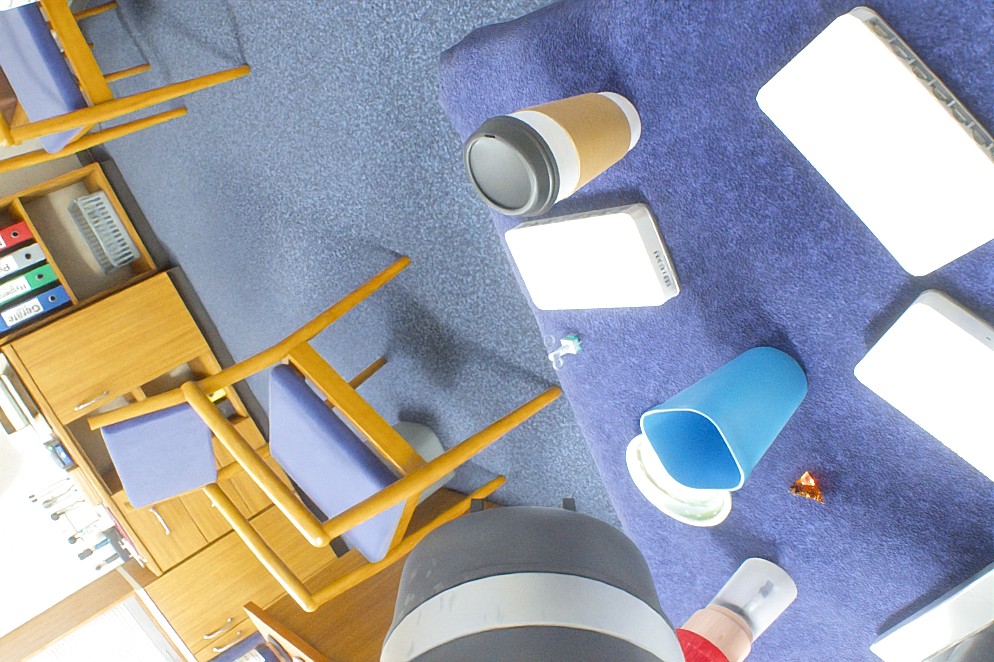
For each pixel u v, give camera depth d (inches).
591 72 20.06
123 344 127.60
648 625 7.18
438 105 65.16
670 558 29.07
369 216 82.10
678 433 20.33
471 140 18.07
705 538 26.97
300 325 110.35
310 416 69.56
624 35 18.78
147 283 130.00
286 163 88.89
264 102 85.28
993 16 12.82
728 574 26.89
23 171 134.01
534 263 24.41
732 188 18.95
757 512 24.28
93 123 82.85
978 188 13.76
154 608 128.77
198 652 132.87
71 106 74.79
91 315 124.77
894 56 13.63
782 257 18.85
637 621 7.12
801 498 22.67
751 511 24.40
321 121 79.11
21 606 131.54
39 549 134.14
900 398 17.48
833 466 21.16
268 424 144.08
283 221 97.12
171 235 130.41
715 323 21.47
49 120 71.78
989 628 18.63
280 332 117.23
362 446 68.32
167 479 76.46
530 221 24.50
